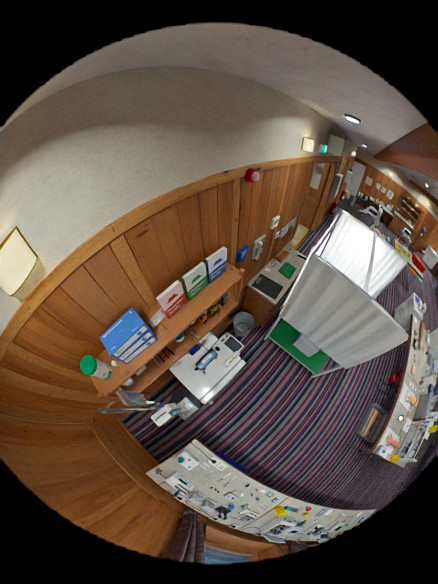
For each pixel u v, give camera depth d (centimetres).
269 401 200.3
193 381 145.2
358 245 155.3
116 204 50.9
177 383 217.9
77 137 22.7
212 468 102.6
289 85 32.8
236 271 118.8
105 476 62.1
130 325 76.5
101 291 68.1
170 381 219.2
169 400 203.7
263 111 58.5
